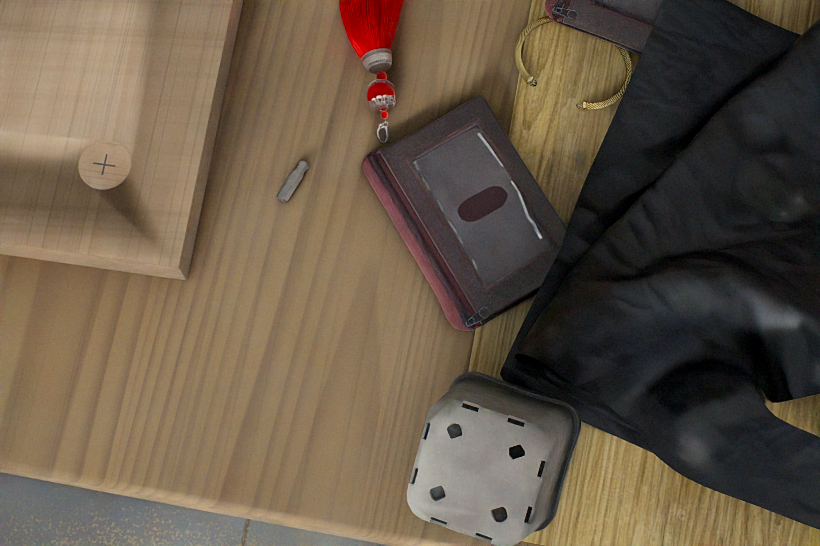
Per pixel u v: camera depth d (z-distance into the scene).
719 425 0.601
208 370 0.660
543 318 0.635
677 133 0.687
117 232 0.653
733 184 0.668
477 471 0.572
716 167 0.667
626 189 0.677
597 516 0.638
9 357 0.662
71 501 1.481
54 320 0.667
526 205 0.675
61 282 0.673
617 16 0.699
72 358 0.662
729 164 0.669
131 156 0.665
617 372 0.635
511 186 0.678
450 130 0.686
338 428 0.652
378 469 0.646
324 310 0.669
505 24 0.714
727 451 0.606
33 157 0.665
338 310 0.669
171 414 0.654
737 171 0.669
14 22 0.686
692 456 0.606
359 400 0.656
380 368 0.660
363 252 0.678
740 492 0.612
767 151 0.674
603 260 0.651
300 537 1.470
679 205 0.664
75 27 0.685
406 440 0.650
